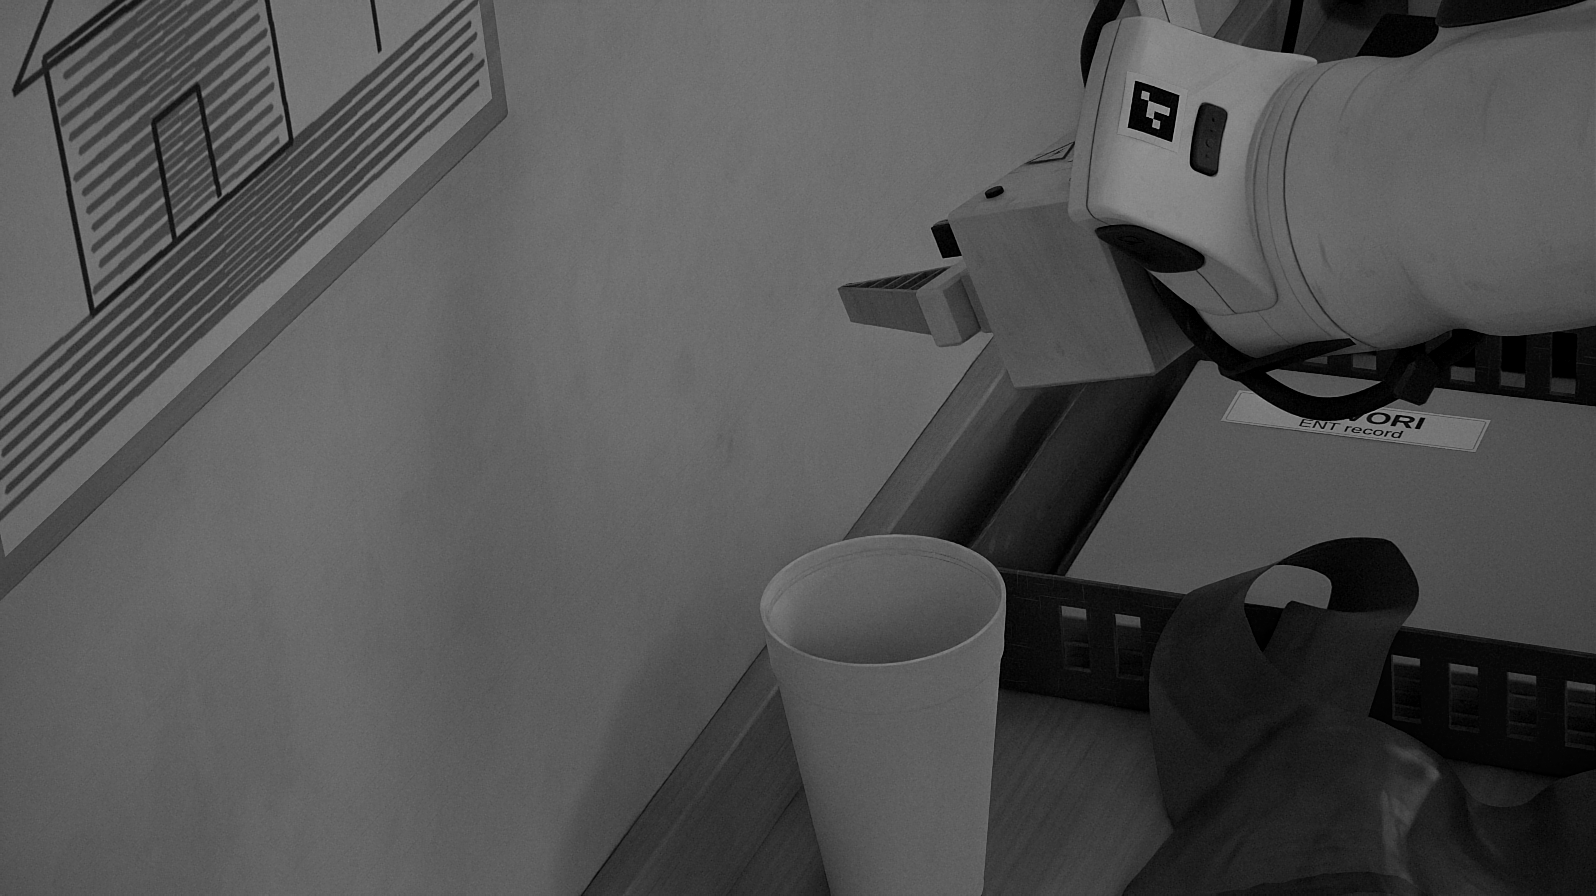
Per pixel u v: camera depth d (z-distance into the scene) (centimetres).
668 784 154.1
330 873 129.4
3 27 103.1
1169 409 182.4
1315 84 114.6
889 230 169.9
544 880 145.2
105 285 109.3
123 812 116.6
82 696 113.7
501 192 134.6
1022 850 158.6
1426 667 159.2
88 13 106.8
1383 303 113.3
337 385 125.5
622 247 144.4
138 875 117.9
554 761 144.7
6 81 103.6
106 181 108.7
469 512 135.5
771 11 154.6
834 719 148.2
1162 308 120.2
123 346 110.6
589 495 144.5
